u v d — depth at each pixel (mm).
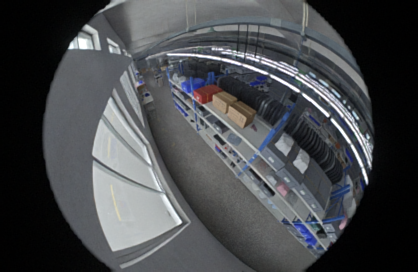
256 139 1648
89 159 276
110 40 748
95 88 470
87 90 337
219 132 2363
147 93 4806
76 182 121
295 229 1095
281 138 1235
